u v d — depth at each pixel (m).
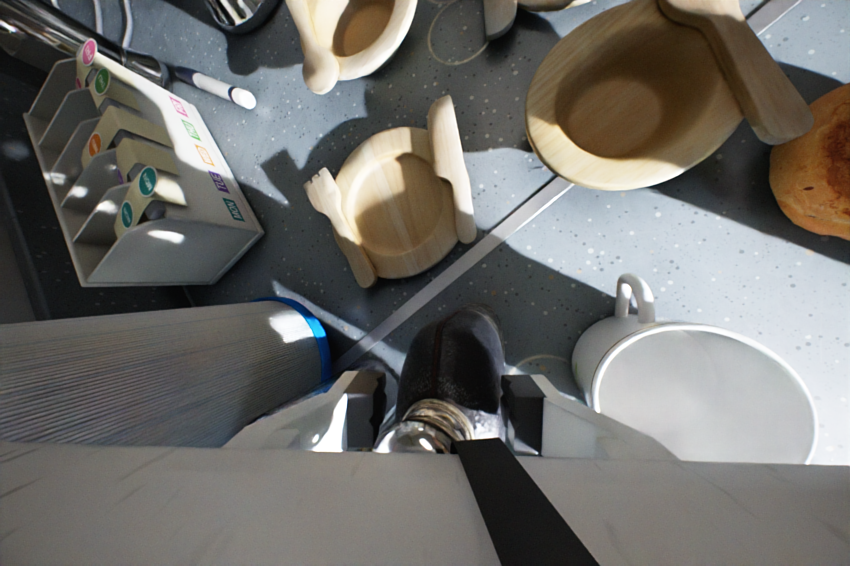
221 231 0.227
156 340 0.124
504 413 0.083
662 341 0.154
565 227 0.177
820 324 0.137
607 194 0.169
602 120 0.165
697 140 0.131
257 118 0.272
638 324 0.127
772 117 0.117
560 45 0.152
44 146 0.228
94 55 0.209
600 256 0.170
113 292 0.246
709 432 0.133
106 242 0.218
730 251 0.149
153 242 0.198
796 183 0.125
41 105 0.233
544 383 0.078
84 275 0.196
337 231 0.213
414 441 0.064
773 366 0.105
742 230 0.148
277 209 0.260
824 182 0.118
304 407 0.064
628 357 0.159
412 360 0.099
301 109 0.253
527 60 0.187
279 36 0.265
